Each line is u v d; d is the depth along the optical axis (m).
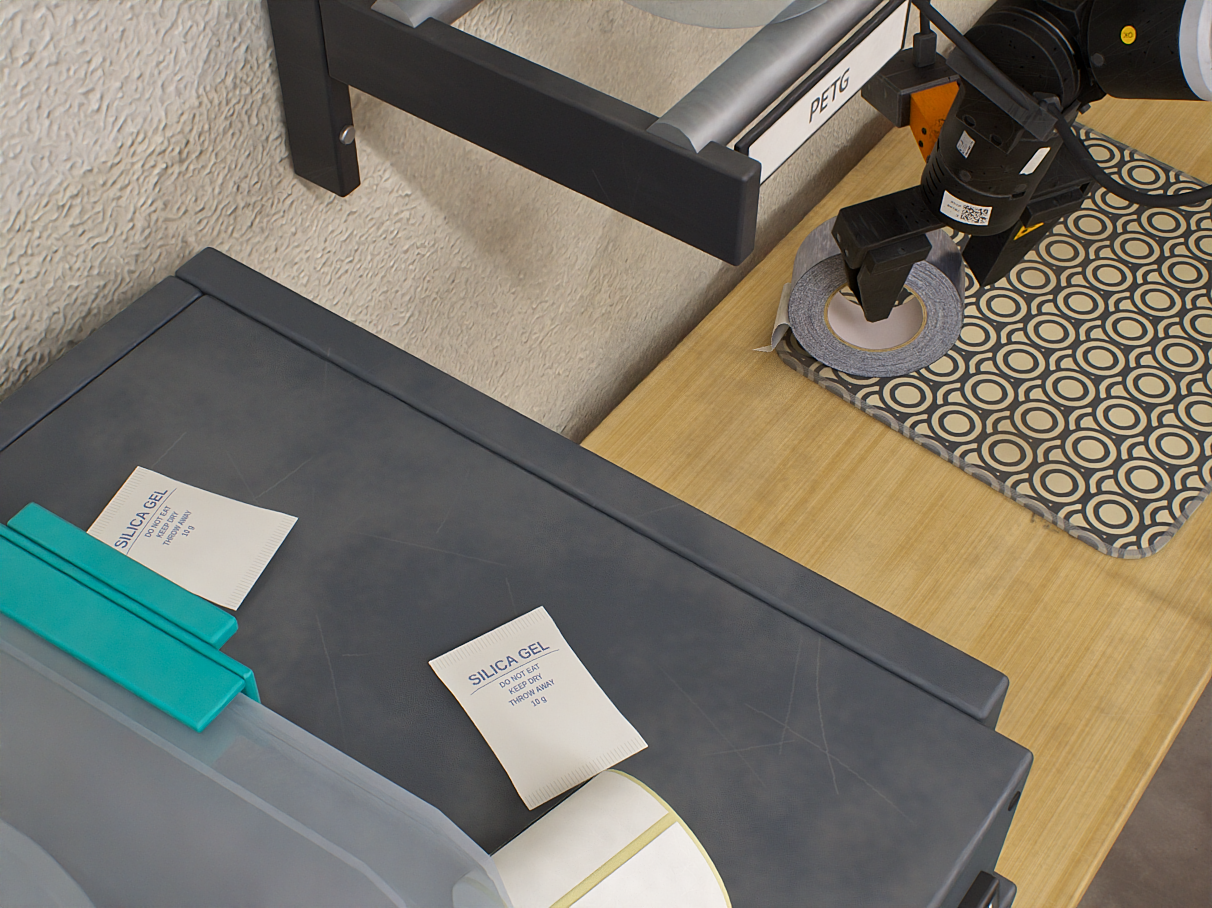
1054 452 1.012
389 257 0.811
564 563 0.550
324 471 0.576
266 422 0.590
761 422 1.031
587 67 0.885
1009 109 0.788
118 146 0.629
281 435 0.587
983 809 0.492
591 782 0.445
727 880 0.477
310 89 0.666
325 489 0.571
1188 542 0.972
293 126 0.688
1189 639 0.927
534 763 0.496
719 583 0.546
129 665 0.382
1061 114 0.779
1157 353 1.068
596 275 1.001
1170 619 0.936
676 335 1.140
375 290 0.814
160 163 0.652
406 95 0.633
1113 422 1.029
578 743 0.501
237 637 0.530
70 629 0.388
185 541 0.548
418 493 0.570
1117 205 1.162
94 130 0.615
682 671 0.523
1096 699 0.901
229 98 0.668
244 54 0.663
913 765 0.502
